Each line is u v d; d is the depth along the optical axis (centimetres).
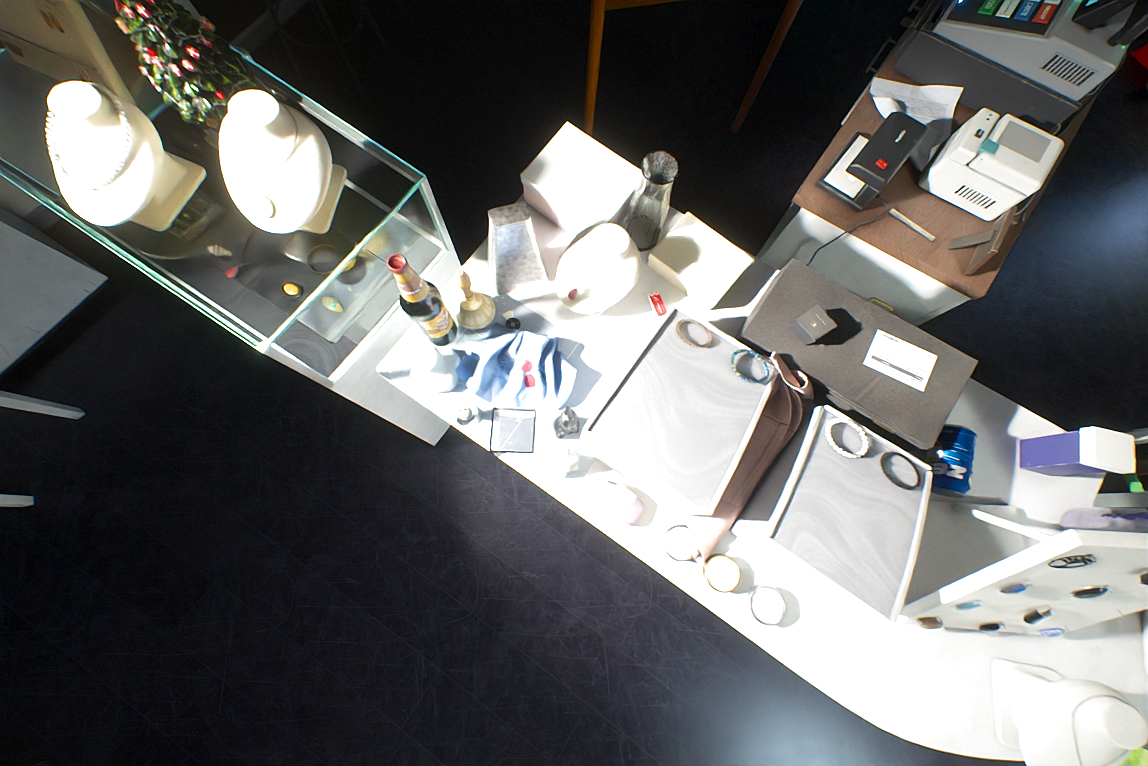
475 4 232.1
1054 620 79.4
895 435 88.4
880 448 84.5
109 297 190.5
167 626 163.4
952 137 125.7
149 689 159.0
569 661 163.9
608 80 224.5
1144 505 105.8
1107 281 206.1
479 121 216.7
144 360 184.9
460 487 176.7
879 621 86.0
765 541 77.5
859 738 161.9
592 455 90.3
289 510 173.1
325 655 162.4
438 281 106.3
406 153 211.3
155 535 170.1
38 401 165.5
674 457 72.4
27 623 162.7
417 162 210.5
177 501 172.9
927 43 129.4
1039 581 66.9
